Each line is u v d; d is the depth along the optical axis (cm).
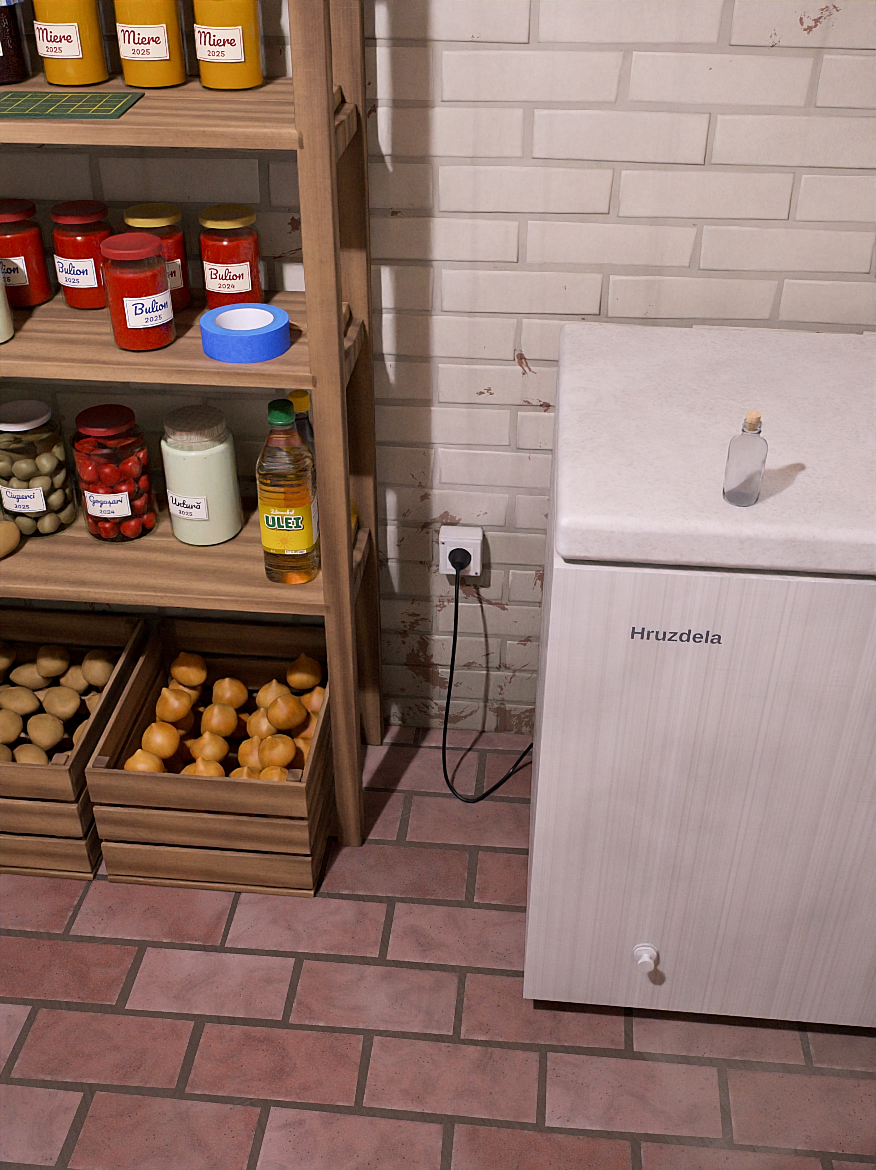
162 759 200.2
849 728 136.2
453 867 196.2
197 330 163.9
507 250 172.1
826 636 129.5
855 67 154.2
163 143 137.6
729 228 167.3
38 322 166.4
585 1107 160.5
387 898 190.9
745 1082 163.8
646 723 138.8
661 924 157.6
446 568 198.3
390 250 173.8
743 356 159.1
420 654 214.8
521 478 192.9
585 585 128.9
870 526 122.6
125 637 214.8
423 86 160.9
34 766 180.4
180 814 183.1
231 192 171.5
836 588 126.0
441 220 170.7
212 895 191.3
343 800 193.9
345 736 186.1
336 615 173.1
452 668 197.0
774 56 154.7
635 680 135.4
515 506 196.1
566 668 135.4
